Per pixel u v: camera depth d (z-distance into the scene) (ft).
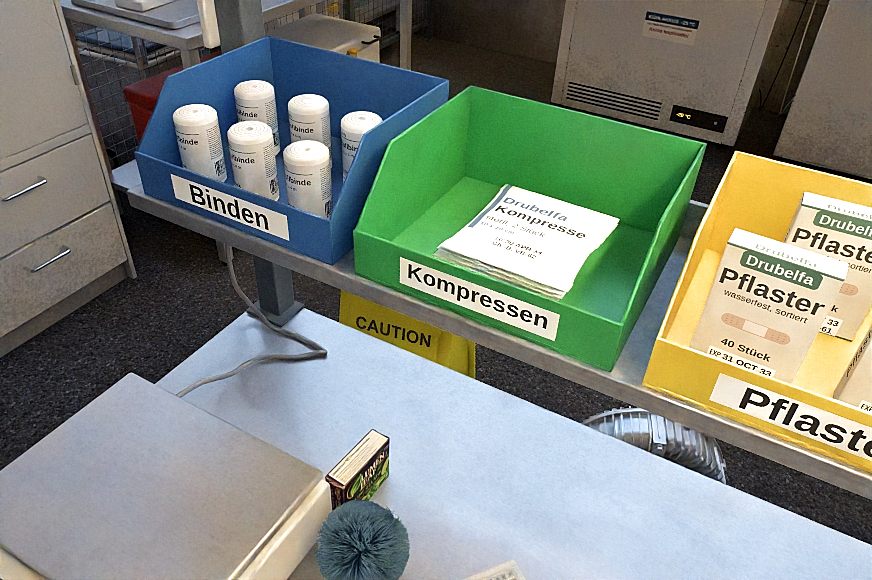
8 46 6.215
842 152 10.930
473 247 2.012
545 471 2.869
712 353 1.793
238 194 2.161
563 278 1.910
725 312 1.717
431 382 3.249
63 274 7.519
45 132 6.796
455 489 2.781
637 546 2.612
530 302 1.807
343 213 2.076
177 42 6.952
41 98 6.646
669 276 2.151
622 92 12.202
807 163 11.441
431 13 15.608
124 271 8.390
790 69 12.782
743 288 1.660
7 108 6.389
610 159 2.259
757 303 1.659
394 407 3.116
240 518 2.253
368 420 3.049
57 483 2.330
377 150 2.131
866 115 10.499
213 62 2.482
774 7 10.393
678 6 11.033
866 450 1.549
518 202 2.217
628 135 2.187
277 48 2.701
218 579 2.086
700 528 2.685
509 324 1.884
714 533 2.670
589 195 2.367
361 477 2.575
